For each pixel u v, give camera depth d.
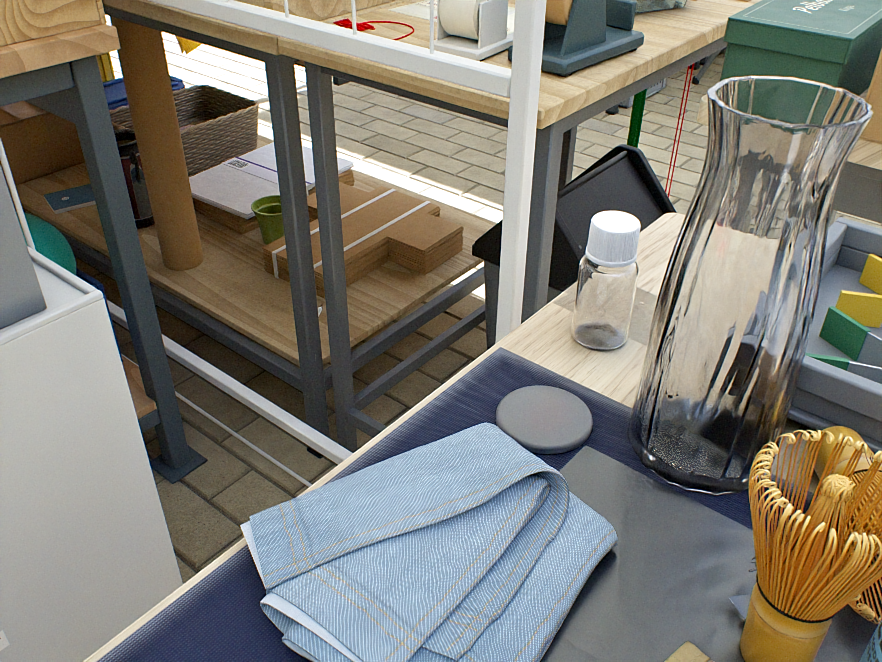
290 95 1.074
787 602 0.311
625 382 0.511
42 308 0.669
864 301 0.528
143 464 0.795
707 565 0.392
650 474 0.443
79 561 0.776
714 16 1.073
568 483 0.436
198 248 1.632
